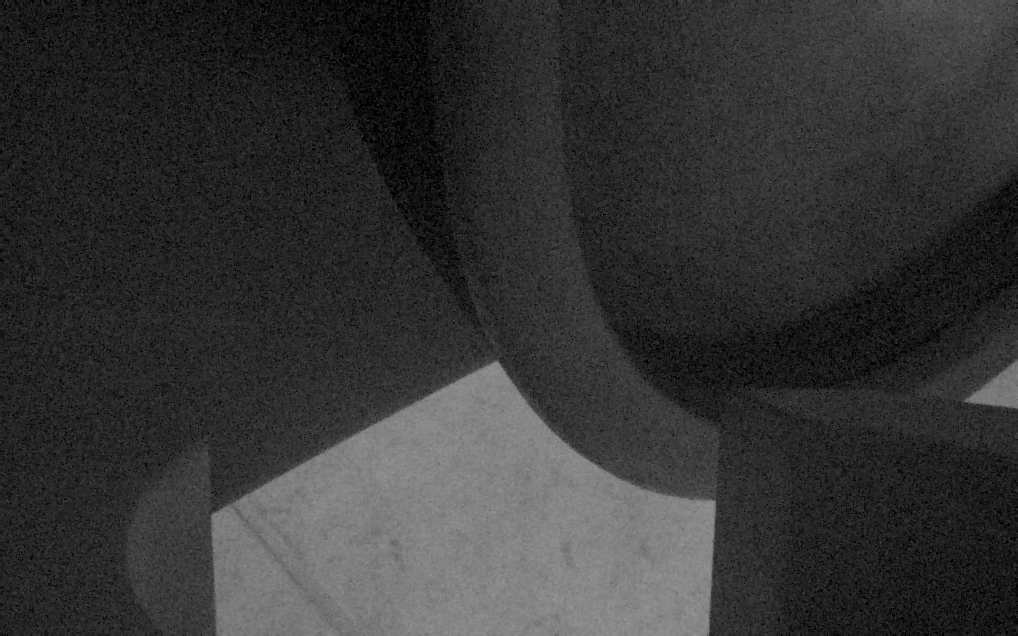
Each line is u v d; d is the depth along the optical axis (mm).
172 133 213
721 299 231
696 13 239
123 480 61
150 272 226
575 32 212
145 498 59
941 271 256
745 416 97
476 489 427
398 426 447
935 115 269
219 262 236
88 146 204
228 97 216
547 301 137
